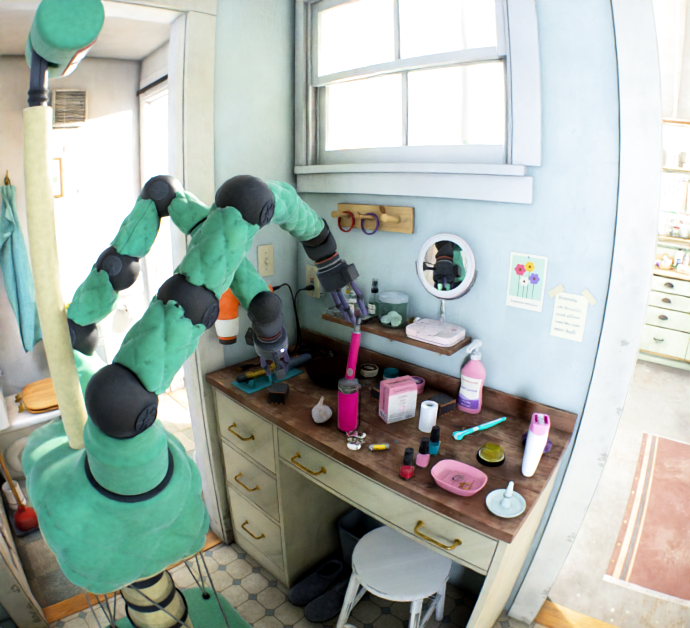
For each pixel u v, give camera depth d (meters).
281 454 1.202
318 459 1.081
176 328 0.601
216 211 0.654
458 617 1.208
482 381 1.115
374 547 1.116
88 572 0.576
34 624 0.959
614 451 2.079
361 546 1.122
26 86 1.937
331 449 1.004
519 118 0.952
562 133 0.898
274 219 0.752
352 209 1.396
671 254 3.356
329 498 1.450
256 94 1.374
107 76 2.296
